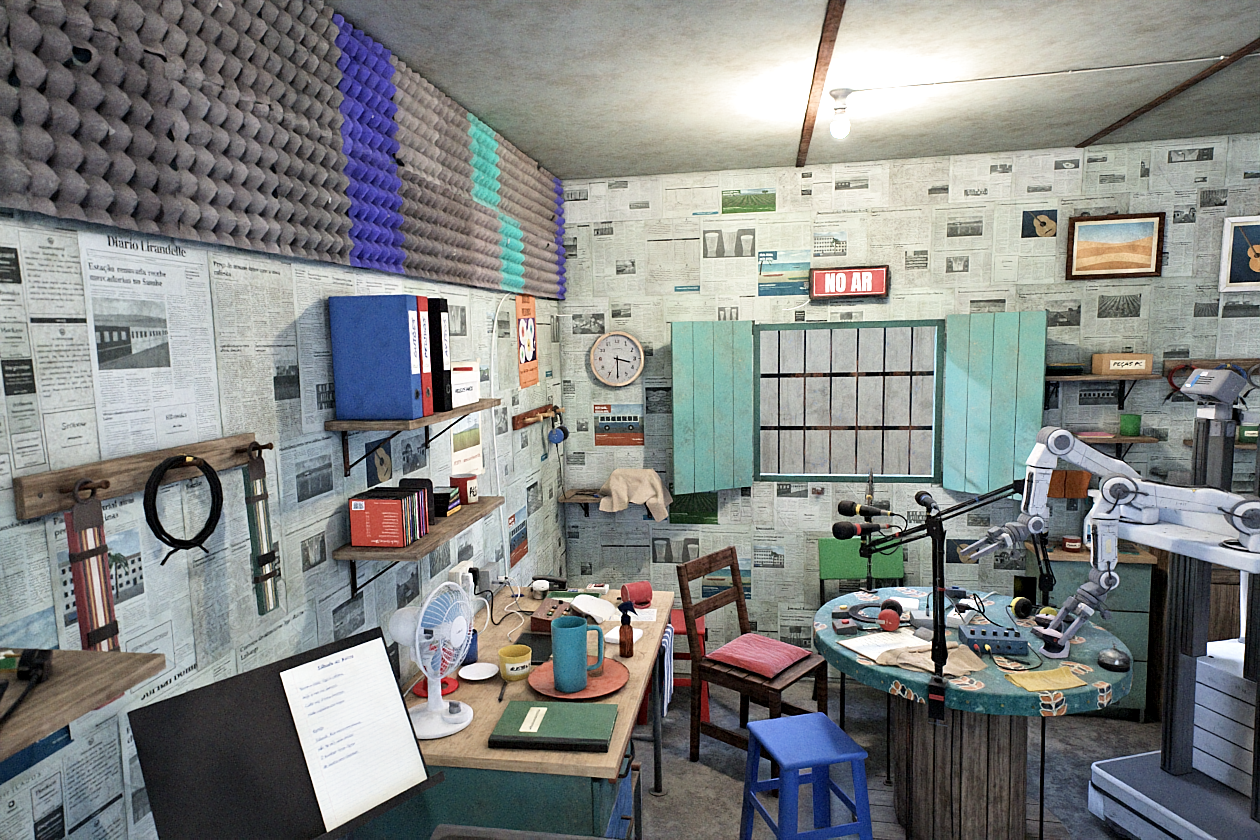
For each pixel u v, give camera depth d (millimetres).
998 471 3711
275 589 1649
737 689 3250
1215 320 3667
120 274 1346
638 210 4052
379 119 2146
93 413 1293
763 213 3949
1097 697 2397
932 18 2104
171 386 1456
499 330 3241
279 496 1772
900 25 2143
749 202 3953
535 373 3747
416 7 1950
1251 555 2373
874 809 3002
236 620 1632
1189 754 2903
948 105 2925
